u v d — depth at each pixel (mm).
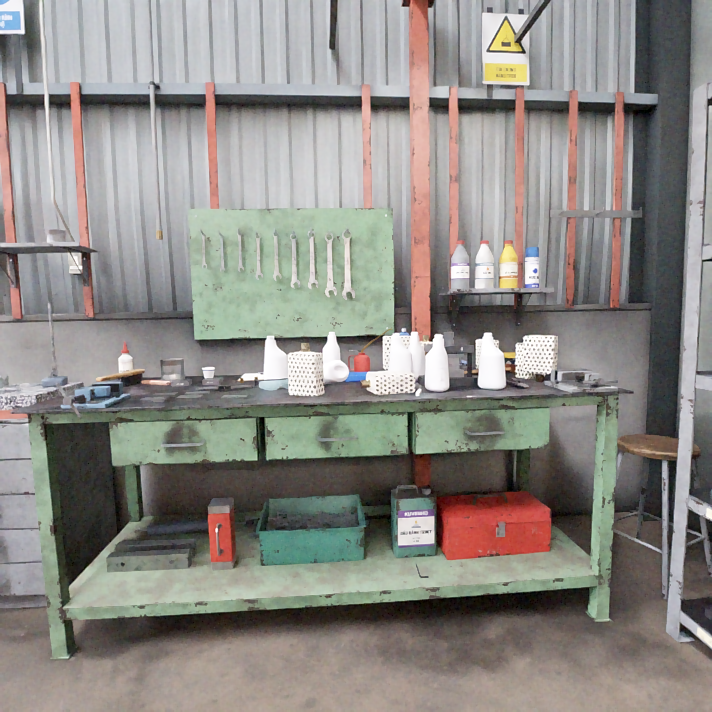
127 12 2111
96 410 1351
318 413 1434
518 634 1529
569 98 2199
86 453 1912
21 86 2012
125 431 1393
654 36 2245
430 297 2386
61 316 2122
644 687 1289
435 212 2316
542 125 2321
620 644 1466
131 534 1934
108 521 2087
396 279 2369
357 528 1675
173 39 2152
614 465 1530
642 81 2303
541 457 2378
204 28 2144
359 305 2191
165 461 1412
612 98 2227
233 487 2268
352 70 2228
